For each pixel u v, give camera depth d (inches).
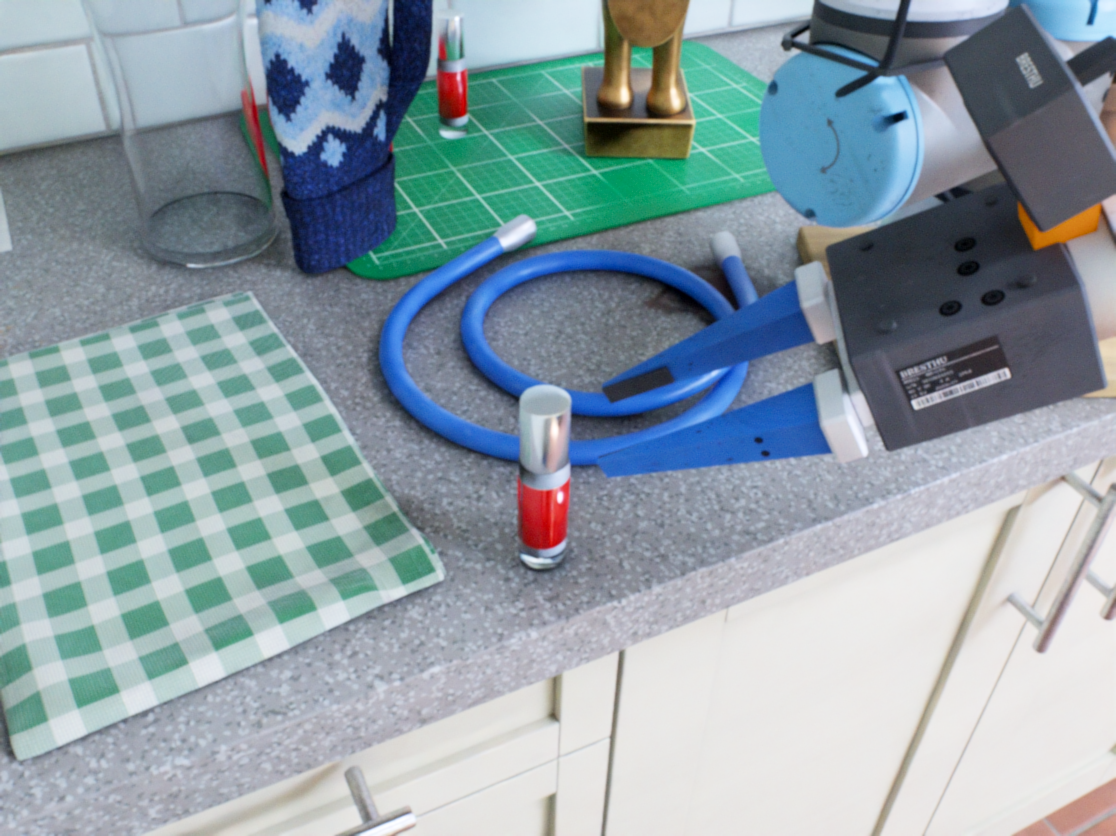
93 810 17.11
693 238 30.61
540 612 20.00
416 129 35.42
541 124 35.92
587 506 22.18
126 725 17.89
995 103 13.57
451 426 23.28
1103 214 15.35
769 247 30.33
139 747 17.58
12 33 31.57
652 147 33.77
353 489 22.03
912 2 18.58
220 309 26.89
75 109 33.70
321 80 25.46
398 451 23.35
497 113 36.51
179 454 22.78
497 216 31.08
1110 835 55.33
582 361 26.00
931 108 19.47
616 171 33.42
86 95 33.61
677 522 21.88
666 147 33.77
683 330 27.10
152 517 21.32
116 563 20.37
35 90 32.83
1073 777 48.04
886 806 39.35
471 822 25.88
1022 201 13.89
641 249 30.08
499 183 32.64
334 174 27.14
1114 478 30.75
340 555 20.66
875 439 24.02
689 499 22.41
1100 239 14.96
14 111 32.90
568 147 34.63
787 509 22.24
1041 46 13.67
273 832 22.68
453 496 22.31
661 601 20.89
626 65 33.11
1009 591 32.11
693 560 21.09
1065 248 15.08
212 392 24.41
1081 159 13.40
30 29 31.73
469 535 21.47
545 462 18.88
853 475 23.09
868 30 19.08
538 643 19.87
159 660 18.54
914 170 19.69
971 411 15.96
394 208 29.92
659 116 33.42
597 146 33.75
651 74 36.01
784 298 18.43
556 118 36.31
